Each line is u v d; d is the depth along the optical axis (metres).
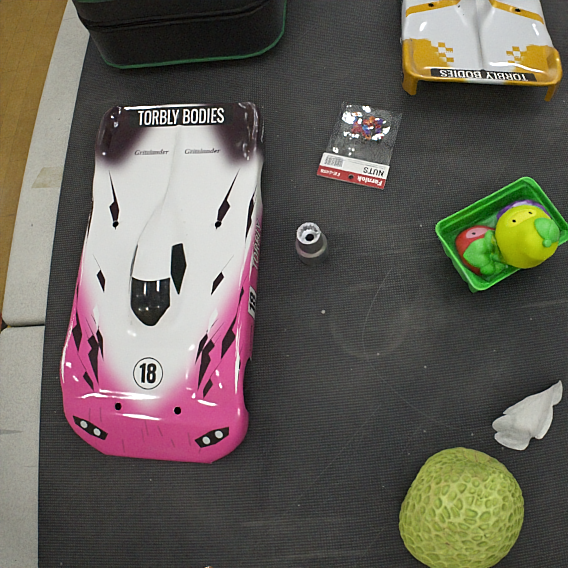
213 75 0.659
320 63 0.667
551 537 0.445
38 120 0.637
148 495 0.456
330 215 0.579
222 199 0.531
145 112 0.559
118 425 0.457
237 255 0.508
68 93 0.654
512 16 0.642
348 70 0.662
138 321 0.475
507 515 0.377
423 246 0.565
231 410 0.459
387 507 0.458
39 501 0.446
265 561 0.435
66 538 0.434
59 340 0.515
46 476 0.457
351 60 0.669
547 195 0.592
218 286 0.497
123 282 0.495
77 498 0.450
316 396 0.500
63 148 0.618
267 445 0.480
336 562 0.436
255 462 0.473
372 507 0.458
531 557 0.438
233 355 0.468
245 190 0.533
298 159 0.608
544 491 0.463
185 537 0.441
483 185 0.596
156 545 0.437
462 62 0.601
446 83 0.655
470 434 0.486
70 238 0.564
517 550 0.441
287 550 0.440
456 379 0.508
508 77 0.584
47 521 0.439
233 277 0.499
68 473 0.460
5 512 0.443
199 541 0.440
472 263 0.505
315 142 0.617
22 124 1.526
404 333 0.527
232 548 0.439
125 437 0.460
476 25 0.626
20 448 0.471
